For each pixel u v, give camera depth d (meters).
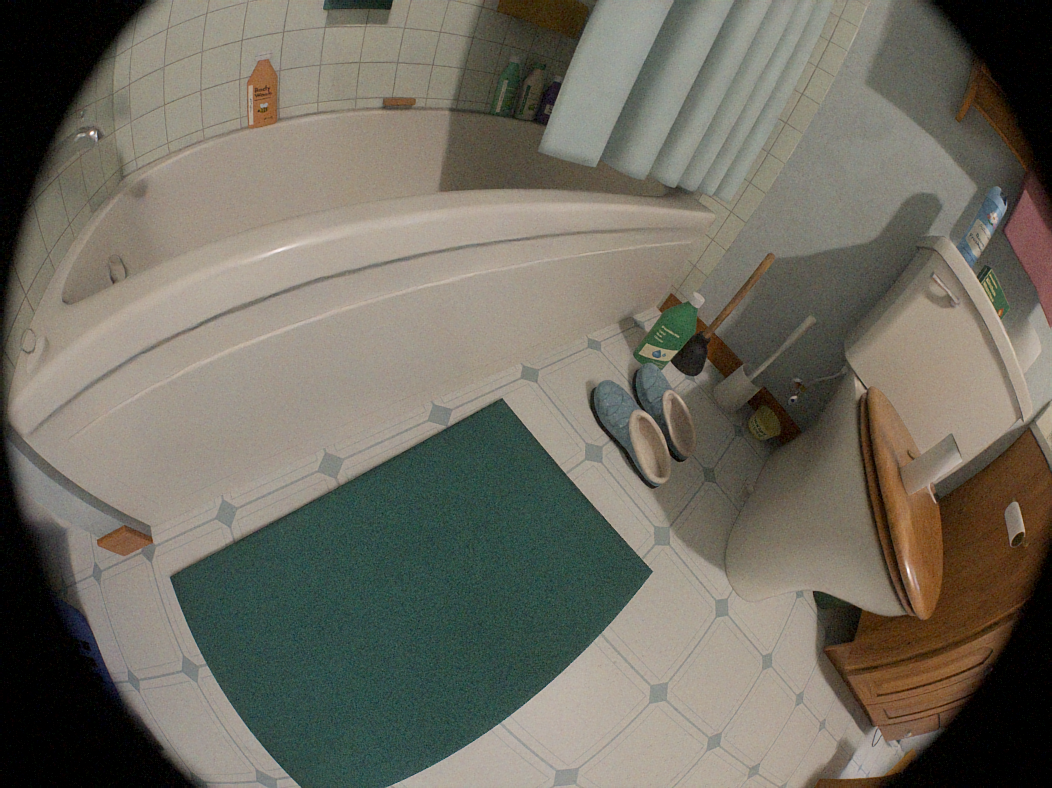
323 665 0.260
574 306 0.669
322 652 0.273
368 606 0.347
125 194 0.182
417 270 0.349
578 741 0.280
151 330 0.140
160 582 0.190
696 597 0.493
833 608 0.506
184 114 0.247
